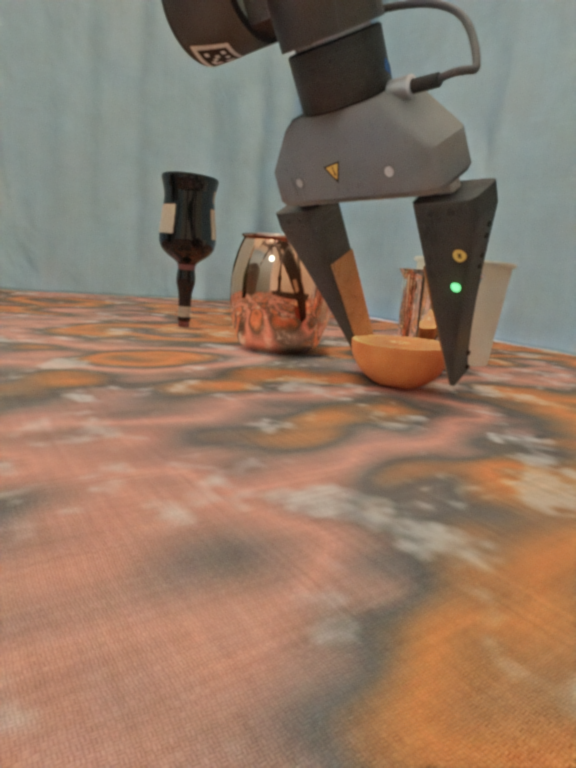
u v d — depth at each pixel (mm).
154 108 916
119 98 878
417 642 111
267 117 1037
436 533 160
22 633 102
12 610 109
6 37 776
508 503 187
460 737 88
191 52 297
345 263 368
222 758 81
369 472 204
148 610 112
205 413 263
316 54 258
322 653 105
